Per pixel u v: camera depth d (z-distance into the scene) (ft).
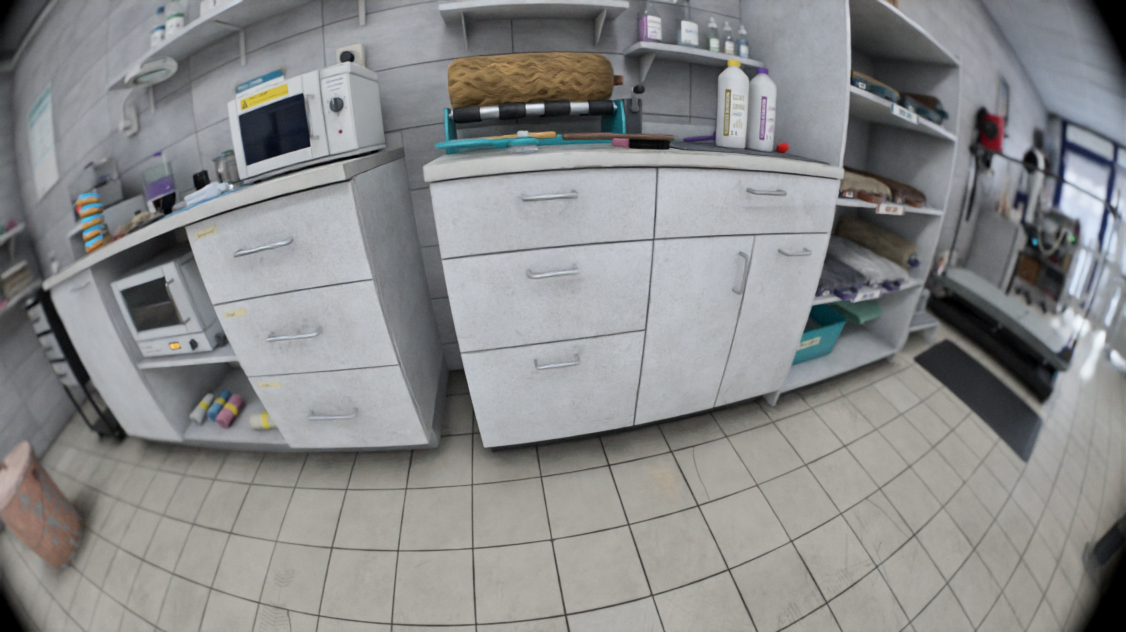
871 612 1.420
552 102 2.638
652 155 2.053
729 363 3.092
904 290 3.705
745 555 2.242
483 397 2.798
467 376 2.674
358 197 2.090
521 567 2.372
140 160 2.362
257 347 2.372
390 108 3.036
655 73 3.253
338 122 2.151
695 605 1.959
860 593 1.607
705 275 2.579
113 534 1.466
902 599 1.370
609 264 2.410
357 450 3.380
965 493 1.867
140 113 2.080
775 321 2.951
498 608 2.059
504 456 3.405
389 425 2.964
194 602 1.412
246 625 1.468
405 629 1.834
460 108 2.555
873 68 3.267
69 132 1.510
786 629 1.594
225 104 2.508
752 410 3.695
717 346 2.955
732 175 2.221
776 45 2.613
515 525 2.720
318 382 2.629
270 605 1.716
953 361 3.681
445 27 2.739
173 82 2.110
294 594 1.879
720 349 2.980
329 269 2.208
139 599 1.070
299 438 2.904
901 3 2.665
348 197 2.011
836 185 2.368
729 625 1.757
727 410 3.747
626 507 2.826
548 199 2.028
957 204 4.851
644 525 2.649
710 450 3.284
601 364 2.822
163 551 1.686
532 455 3.410
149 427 2.544
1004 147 3.396
